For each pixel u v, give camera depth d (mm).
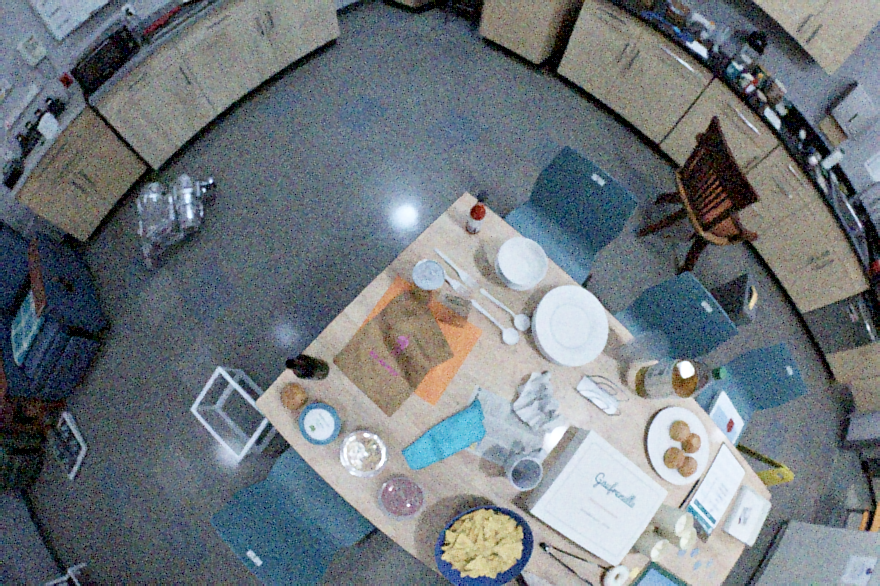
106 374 1460
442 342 871
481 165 1935
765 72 1104
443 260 945
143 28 1214
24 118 822
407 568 1272
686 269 1666
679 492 743
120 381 1458
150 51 1152
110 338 1532
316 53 2285
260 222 1785
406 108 2069
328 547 890
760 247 1713
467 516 699
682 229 1876
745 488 703
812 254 1305
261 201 1828
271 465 1402
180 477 1331
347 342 869
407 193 1858
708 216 1330
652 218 1885
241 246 1738
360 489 755
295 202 1827
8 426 836
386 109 2063
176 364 1520
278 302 1649
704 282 1765
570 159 1050
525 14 1829
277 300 1652
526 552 651
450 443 788
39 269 1014
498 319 899
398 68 2212
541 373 858
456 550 663
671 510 655
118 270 1671
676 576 639
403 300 898
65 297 1171
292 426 796
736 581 1092
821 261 1252
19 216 1133
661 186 1975
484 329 890
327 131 1996
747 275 1400
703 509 713
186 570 1145
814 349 1633
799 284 1523
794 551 872
